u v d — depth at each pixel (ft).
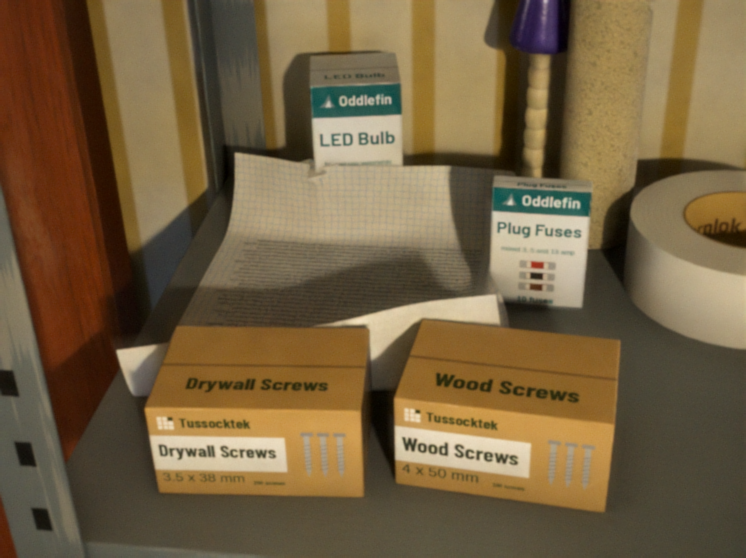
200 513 1.731
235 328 1.868
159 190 2.988
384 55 2.486
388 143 2.405
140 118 2.880
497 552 1.639
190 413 1.680
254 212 2.546
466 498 1.743
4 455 1.589
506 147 2.784
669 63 2.613
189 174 2.949
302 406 1.673
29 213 2.462
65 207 2.441
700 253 2.081
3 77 2.291
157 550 1.668
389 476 1.794
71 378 2.703
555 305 2.217
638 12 2.151
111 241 2.519
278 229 2.530
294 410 1.666
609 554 1.629
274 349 1.810
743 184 2.333
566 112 2.325
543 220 2.119
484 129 2.766
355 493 1.746
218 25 2.639
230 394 1.704
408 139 2.808
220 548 1.662
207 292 2.317
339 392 1.701
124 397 2.004
